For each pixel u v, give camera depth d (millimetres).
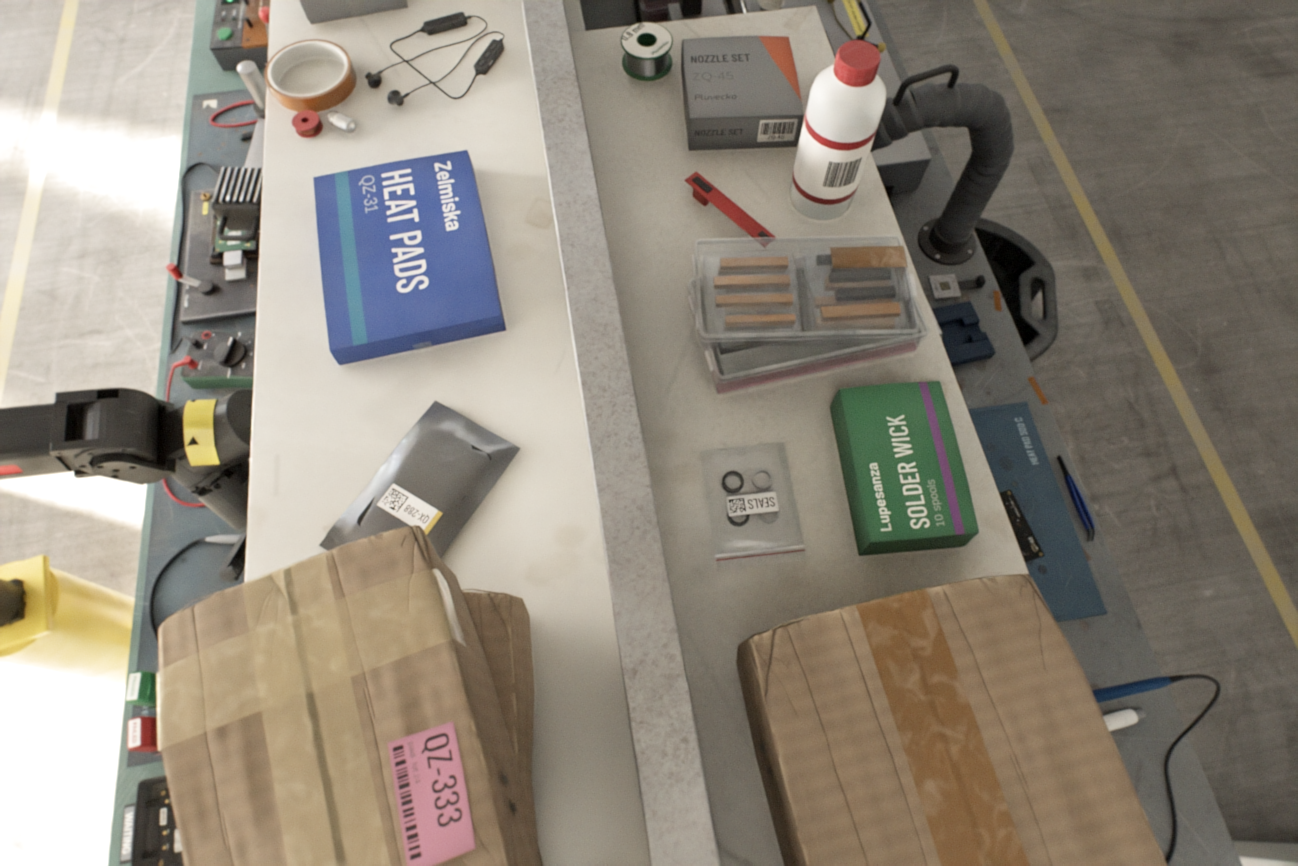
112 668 1175
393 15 918
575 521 665
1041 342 1917
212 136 1367
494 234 788
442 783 402
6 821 1596
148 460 733
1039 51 2565
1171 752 941
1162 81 2517
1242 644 1778
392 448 690
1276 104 2482
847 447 641
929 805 468
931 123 982
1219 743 1690
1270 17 2652
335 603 440
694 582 625
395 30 907
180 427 752
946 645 506
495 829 396
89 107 2400
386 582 444
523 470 683
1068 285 2180
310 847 390
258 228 980
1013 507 1081
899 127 981
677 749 472
